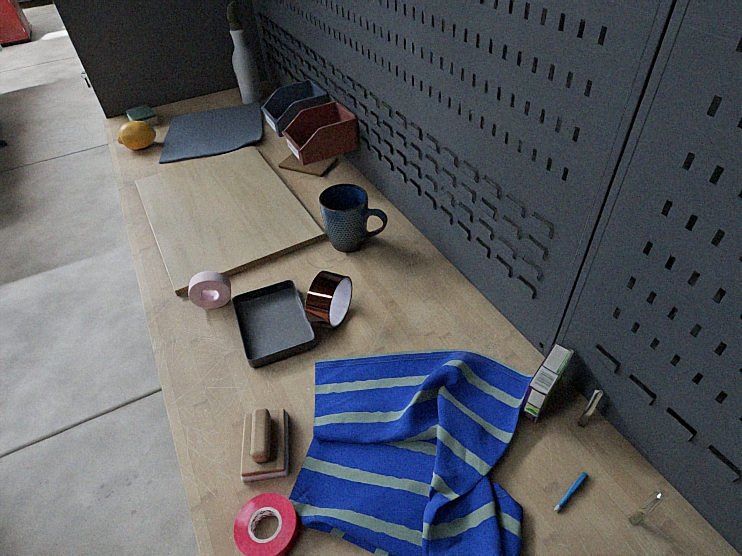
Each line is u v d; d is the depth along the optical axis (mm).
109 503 1502
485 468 572
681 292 454
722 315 424
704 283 429
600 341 582
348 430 620
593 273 551
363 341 743
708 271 421
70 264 2389
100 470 1585
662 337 494
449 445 595
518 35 522
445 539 522
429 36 671
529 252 646
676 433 523
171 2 1311
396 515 540
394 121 863
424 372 693
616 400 594
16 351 1984
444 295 808
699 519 531
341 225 837
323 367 708
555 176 550
